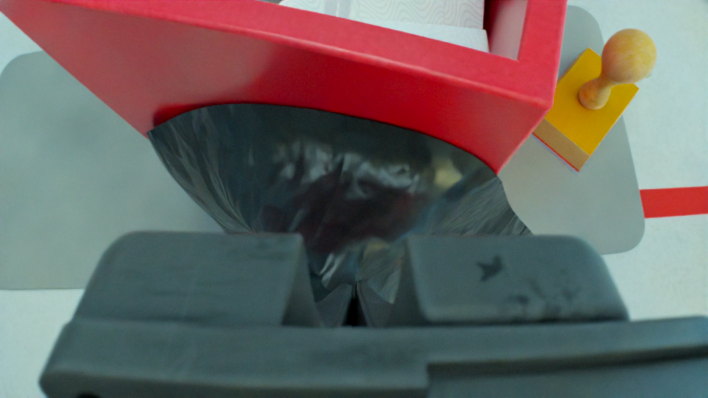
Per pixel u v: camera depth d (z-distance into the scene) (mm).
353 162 168
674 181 357
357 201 162
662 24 394
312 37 124
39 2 133
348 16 193
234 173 186
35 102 380
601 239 343
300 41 124
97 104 378
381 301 116
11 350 331
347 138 166
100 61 171
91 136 370
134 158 365
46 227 352
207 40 134
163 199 356
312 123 165
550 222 347
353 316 144
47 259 345
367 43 123
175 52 147
